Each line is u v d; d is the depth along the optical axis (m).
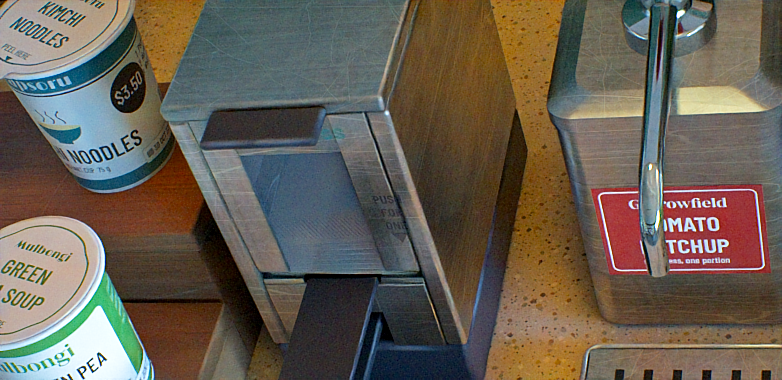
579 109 0.760
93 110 0.837
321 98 0.719
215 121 0.730
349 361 0.781
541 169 0.987
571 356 0.877
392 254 0.796
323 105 0.719
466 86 0.853
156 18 1.209
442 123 0.805
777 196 0.778
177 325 0.886
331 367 0.781
